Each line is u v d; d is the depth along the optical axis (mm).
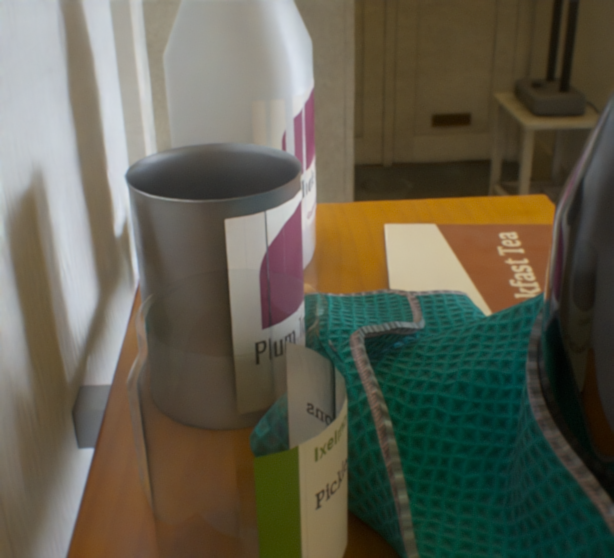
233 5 447
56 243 411
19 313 346
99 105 534
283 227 353
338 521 278
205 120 465
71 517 417
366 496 303
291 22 460
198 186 404
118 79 608
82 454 446
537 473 292
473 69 3634
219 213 335
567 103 2813
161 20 1423
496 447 335
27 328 356
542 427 284
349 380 313
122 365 432
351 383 312
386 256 540
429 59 3605
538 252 531
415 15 3514
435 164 3813
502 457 332
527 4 3517
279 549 262
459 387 349
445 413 346
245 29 447
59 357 407
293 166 378
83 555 315
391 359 376
